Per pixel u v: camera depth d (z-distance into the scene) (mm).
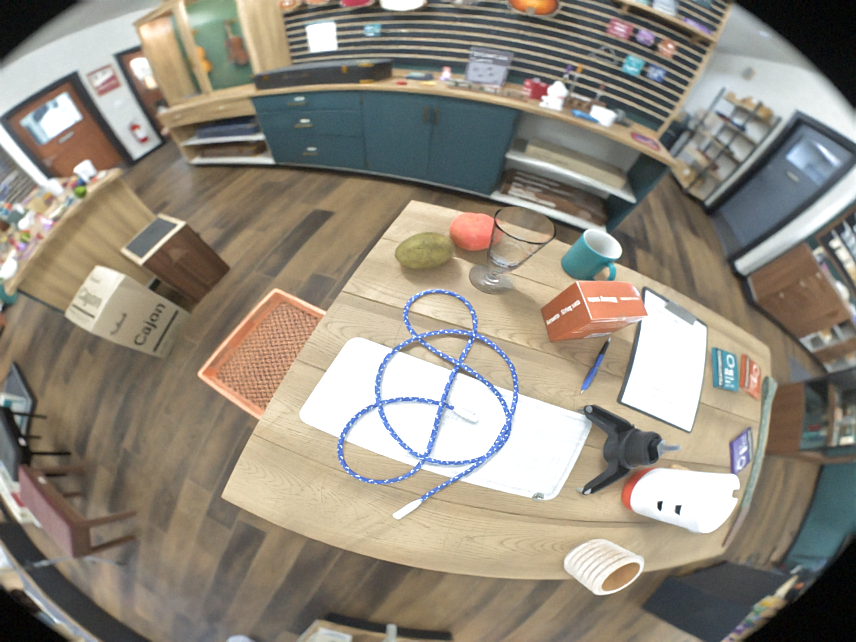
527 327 429
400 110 1081
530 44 653
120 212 862
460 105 962
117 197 797
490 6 436
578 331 365
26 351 1092
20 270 456
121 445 935
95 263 859
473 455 341
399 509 308
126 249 908
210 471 946
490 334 422
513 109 893
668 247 1622
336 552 811
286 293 1242
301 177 1790
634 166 1165
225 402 1098
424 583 734
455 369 388
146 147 2247
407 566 785
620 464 277
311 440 349
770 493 640
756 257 1260
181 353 1188
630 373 392
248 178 1818
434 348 404
